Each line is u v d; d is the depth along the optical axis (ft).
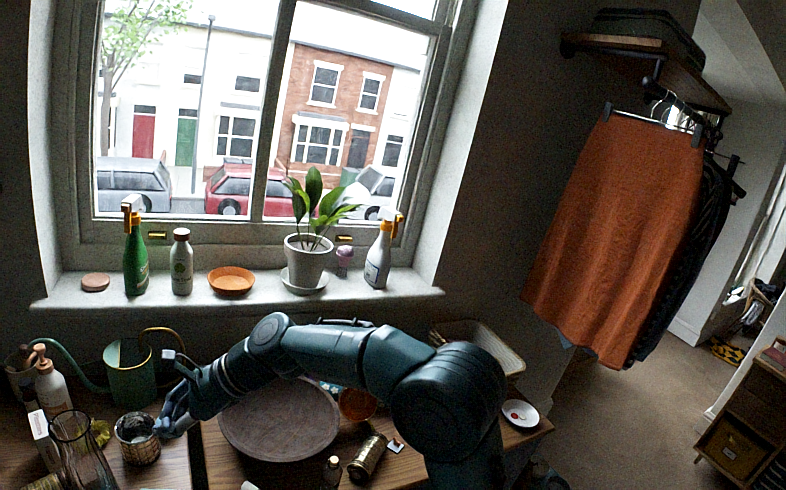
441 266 3.791
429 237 3.877
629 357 3.039
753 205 9.403
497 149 3.491
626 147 2.998
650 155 2.814
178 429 1.436
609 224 3.178
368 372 1.148
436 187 3.777
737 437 5.356
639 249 2.993
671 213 2.678
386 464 2.505
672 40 2.680
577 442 6.304
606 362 3.120
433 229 3.819
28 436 1.797
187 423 1.444
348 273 3.705
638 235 2.973
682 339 11.301
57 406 1.939
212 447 2.251
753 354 6.177
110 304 2.340
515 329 4.912
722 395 6.652
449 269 3.860
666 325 3.028
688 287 2.875
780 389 4.790
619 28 2.906
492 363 1.149
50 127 2.075
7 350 2.114
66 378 2.324
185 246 2.602
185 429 1.450
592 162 3.298
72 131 2.175
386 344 1.173
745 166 9.561
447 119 3.601
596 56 3.445
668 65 2.790
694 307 11.059
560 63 3.396
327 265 3.686
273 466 2.263
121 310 2.366
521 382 5.677
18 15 1.453
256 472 2.183
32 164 1.846
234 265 3.234
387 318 3.757
